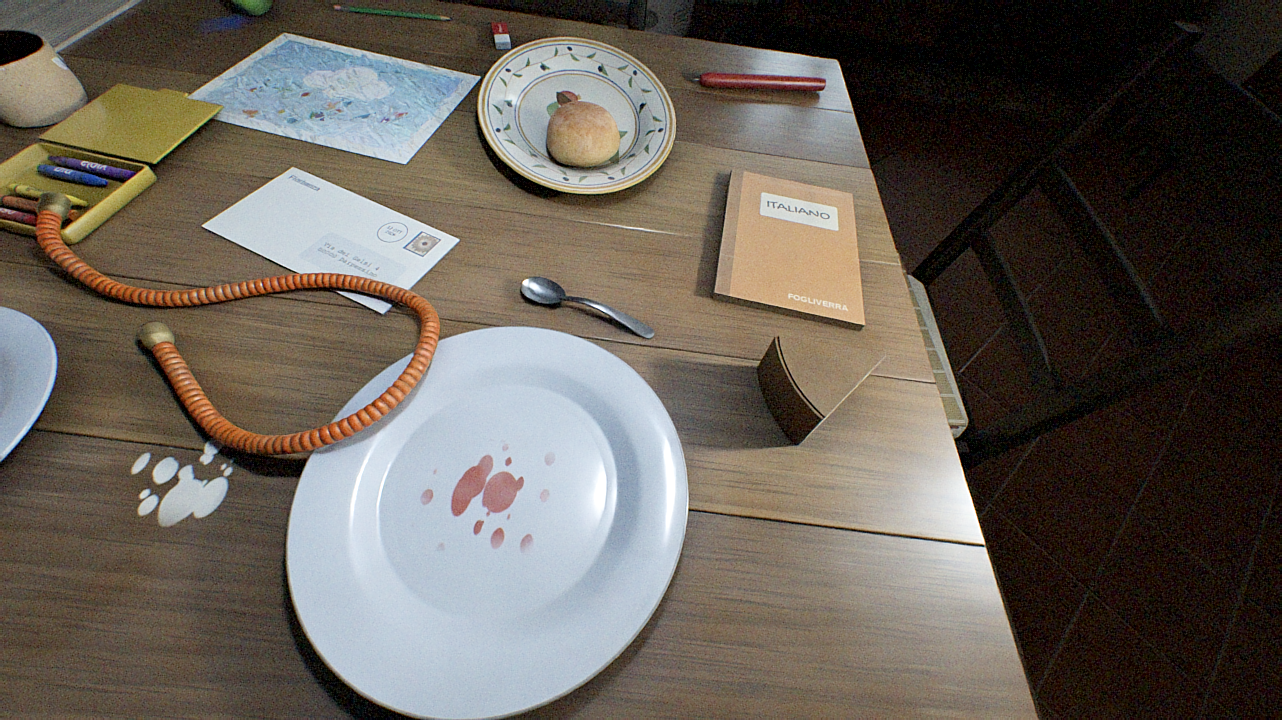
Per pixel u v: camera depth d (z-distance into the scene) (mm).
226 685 278
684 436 393
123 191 469
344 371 397
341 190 513
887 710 301
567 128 529
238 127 559
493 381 393
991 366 1441
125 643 284
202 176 509
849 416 418
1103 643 1038
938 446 410
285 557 317
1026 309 744
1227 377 1507
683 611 321
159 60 620
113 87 546
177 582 303
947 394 767
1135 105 636
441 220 505
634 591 307
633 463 361
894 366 454
